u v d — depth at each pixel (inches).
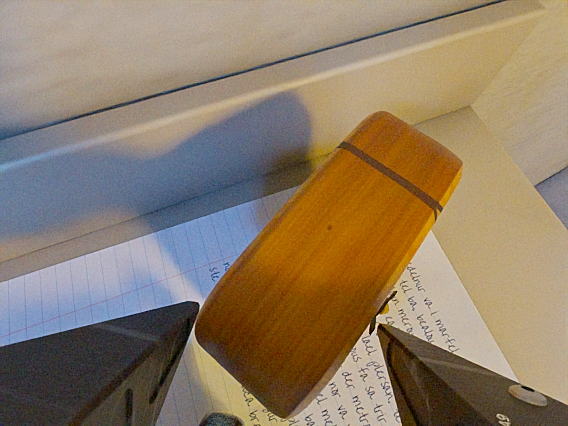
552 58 9.60
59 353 2.03
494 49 6.59
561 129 17.55
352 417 5.70
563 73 10.90
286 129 6.30
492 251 7.02
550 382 6.01
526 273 6.84
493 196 7.57
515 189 7.65
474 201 7.50
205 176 6.70
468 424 1.99
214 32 4.72
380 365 6.04
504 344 6.26
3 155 4.59
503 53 6.86
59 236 6.61
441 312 6.45
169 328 2.75
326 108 6.18
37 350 2.03
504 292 6.67
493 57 6.85
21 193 5.09
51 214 5.86
